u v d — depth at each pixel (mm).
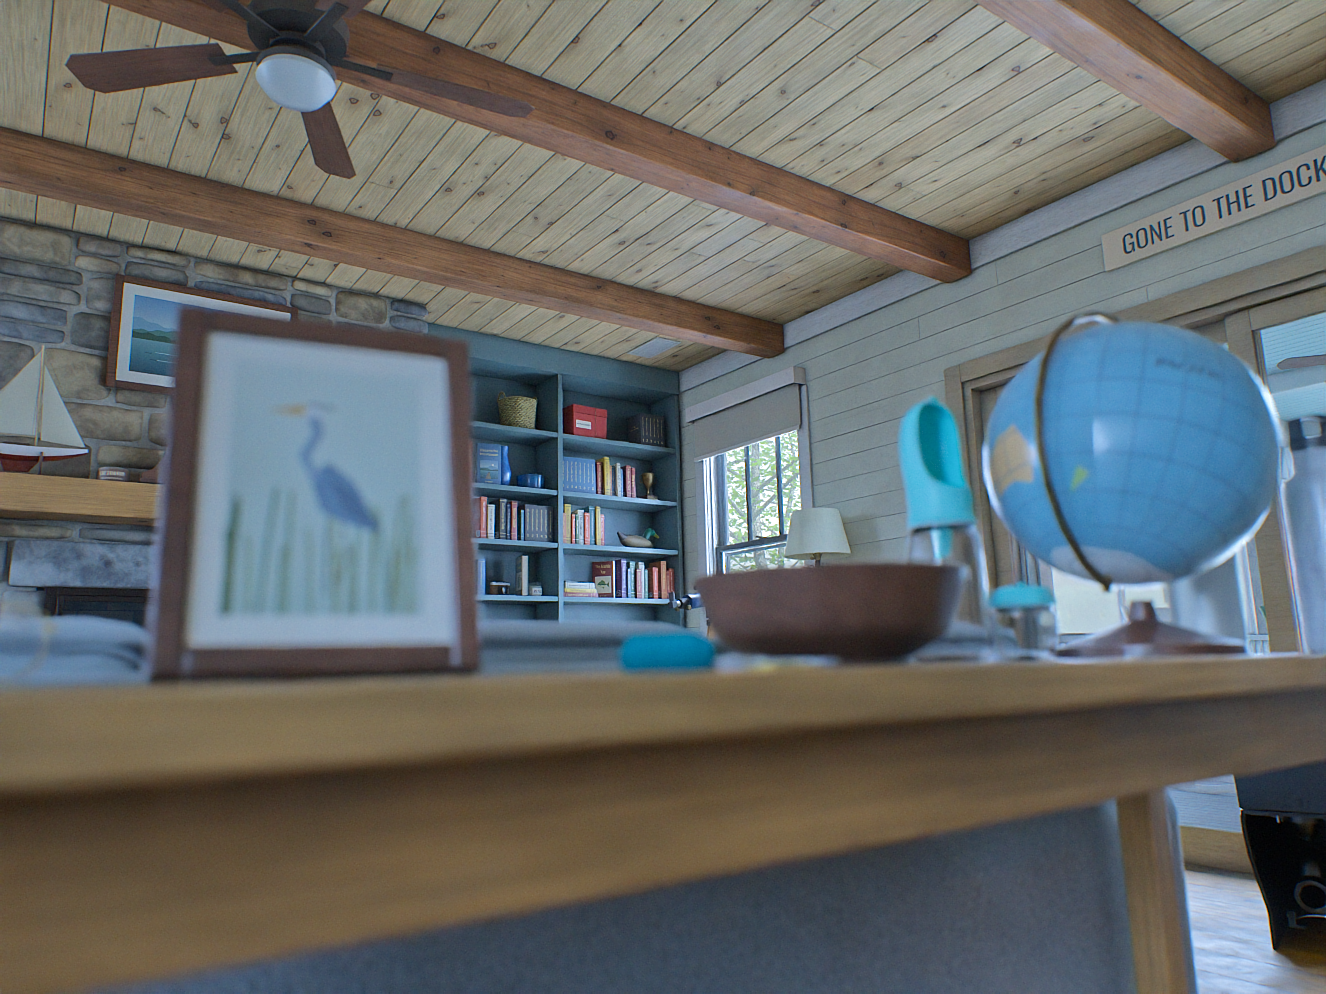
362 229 4041
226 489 541
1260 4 2852
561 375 5754
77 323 4041
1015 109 3367
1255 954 2436
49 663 717
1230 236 3463
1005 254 4243
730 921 887
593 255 4475
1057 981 1150
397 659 543
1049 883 1167
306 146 3491
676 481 6145
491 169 3683
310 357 593
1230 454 904
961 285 4452
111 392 4091
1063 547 991
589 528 5745
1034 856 1157
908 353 4686
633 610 6124
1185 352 939
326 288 4708
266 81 2424
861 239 3995
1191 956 1319
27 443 3751
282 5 2383
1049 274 4069
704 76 3134
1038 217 4115
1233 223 3439
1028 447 985
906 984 998
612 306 4756
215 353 568
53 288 4001
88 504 3766
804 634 659
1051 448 961
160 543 513
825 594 647
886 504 4722
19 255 3967
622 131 3282
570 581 5657
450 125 3379
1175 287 3615
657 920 841
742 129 3450
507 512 5440
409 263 4143
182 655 498
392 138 3452
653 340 5649
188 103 3224
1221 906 2902
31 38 2866
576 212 4048
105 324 4094
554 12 2810
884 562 644
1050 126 3481
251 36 2481
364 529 566
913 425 919
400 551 571
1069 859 1199
